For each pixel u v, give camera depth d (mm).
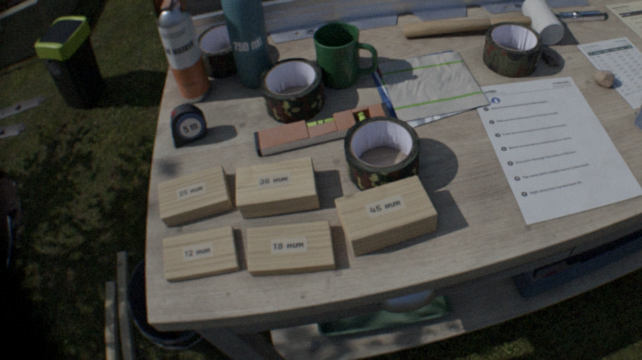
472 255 595
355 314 640
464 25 944
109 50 2069
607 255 1221
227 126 703
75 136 1573
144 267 1016
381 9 977
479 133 763
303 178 609
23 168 1335
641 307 1403
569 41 994
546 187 692
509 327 1331
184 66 672
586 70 924
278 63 750
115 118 1710
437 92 818
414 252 588
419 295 624
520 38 927
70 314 968
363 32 936
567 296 1219
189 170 624
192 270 492
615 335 1324
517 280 1210
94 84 1720
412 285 554
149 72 1977
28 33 1830
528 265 726
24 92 1685
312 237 562
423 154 716
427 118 771
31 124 1541
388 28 955
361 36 925
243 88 775
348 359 1008
